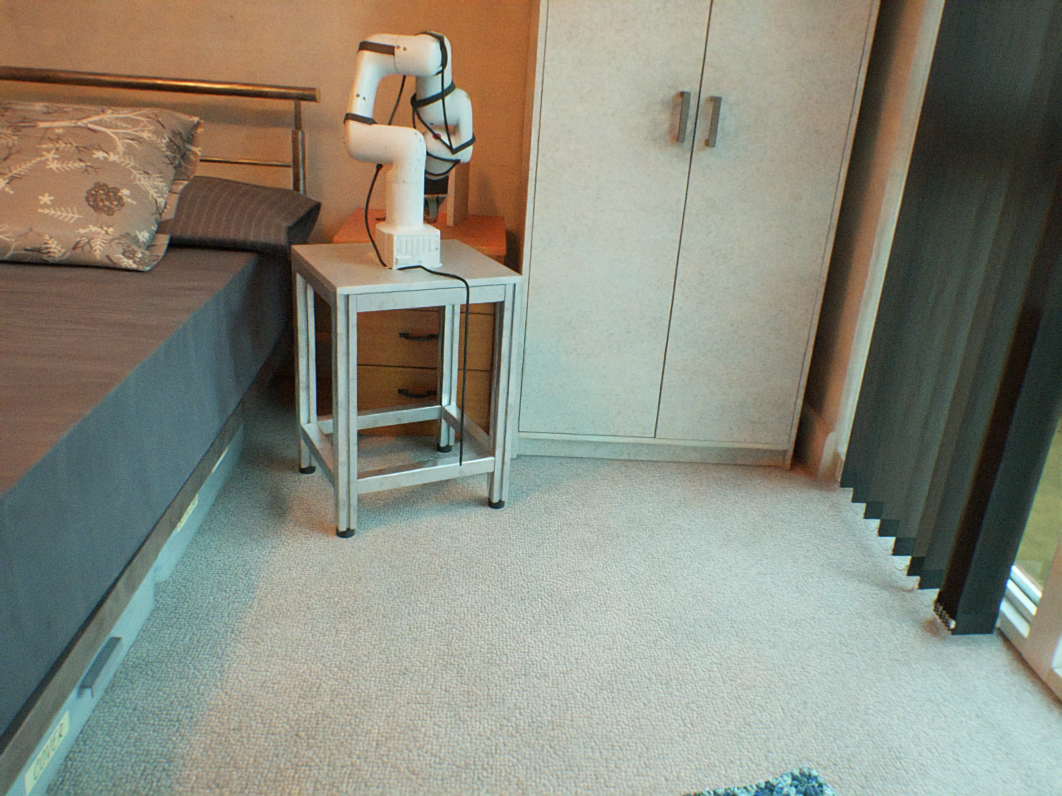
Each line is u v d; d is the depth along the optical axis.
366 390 2.399
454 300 1.877
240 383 1.971
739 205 2.168
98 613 1.249
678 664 1.641
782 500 2.274
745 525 2.140
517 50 2.521
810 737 1.490
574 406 2.344
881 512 2.165
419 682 1.547
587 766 1.396
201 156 2.481
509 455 2.086
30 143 2.018
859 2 2.012
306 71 2.517
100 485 1.284
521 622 1.725
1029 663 1.710
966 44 1.854
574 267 2.206
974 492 1.695
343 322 1.777
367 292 1.779
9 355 1.405
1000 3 1.752
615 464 2.399
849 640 1.746
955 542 1.764
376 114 2.567
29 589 1.090
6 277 1.793
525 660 1.621
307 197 2.456
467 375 2.396
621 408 2.352
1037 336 1.528
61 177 1.976
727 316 2.271
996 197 1.727
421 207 1.930
